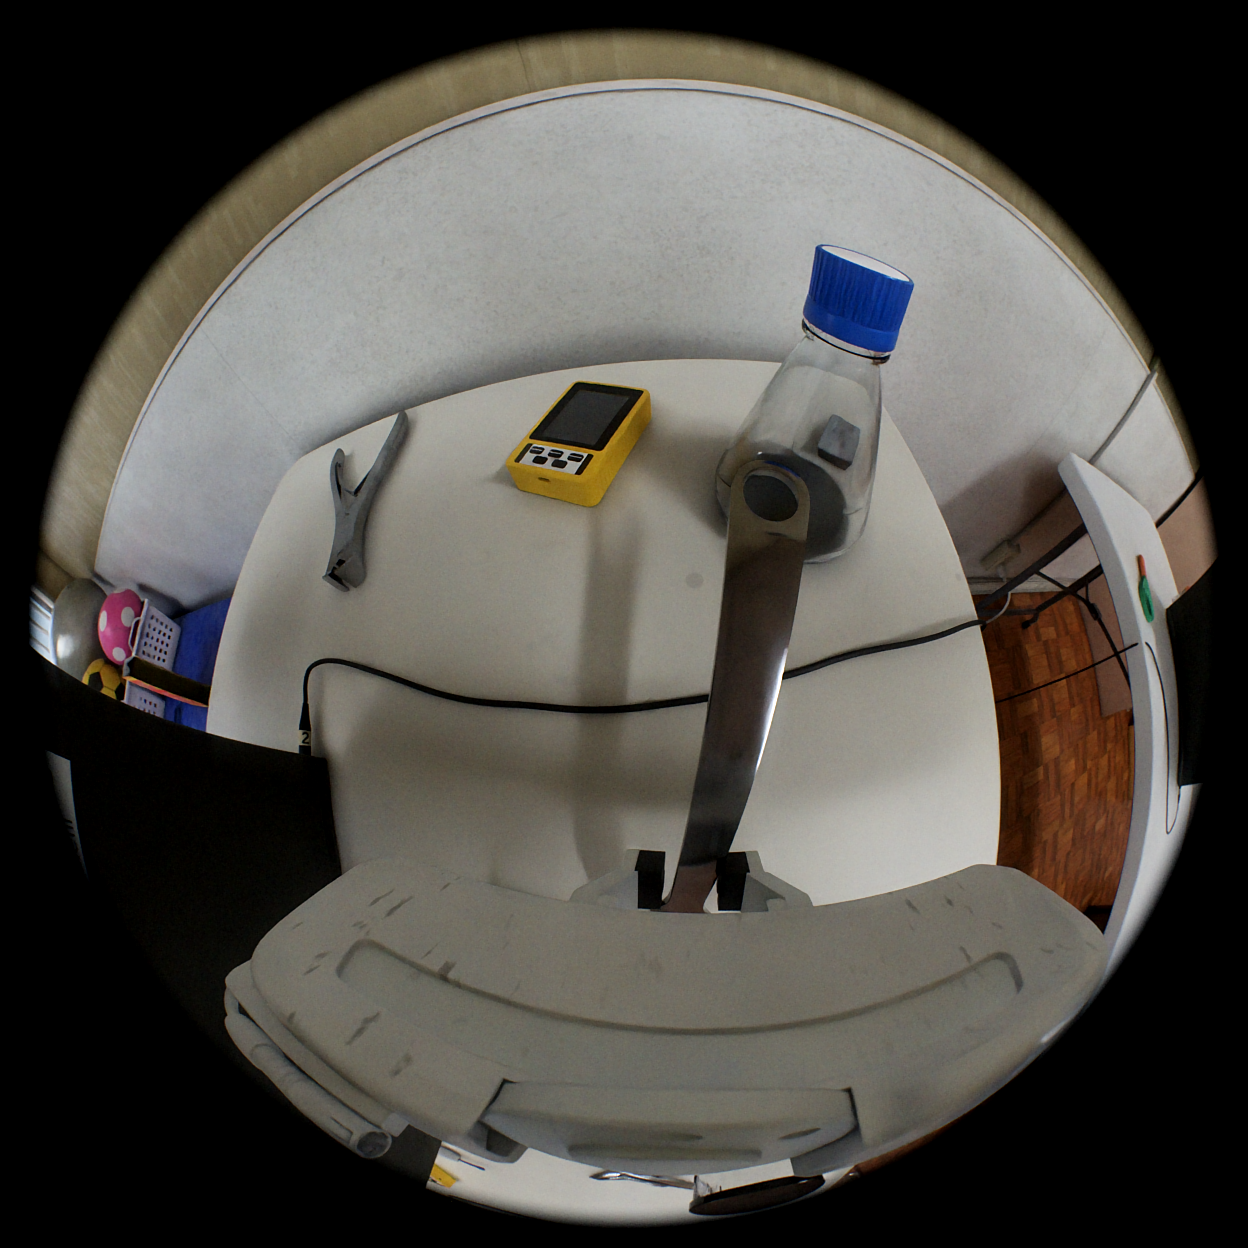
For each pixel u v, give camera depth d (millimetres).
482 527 242
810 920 62
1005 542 592
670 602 207
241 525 460
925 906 52
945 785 149
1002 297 125
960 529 585
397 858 85
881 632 186
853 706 175
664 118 73
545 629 209
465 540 240
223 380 187
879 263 70
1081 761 572
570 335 299
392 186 93
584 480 211
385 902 63
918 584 193
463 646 212
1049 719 683
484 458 269
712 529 221
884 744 165
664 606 206
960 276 137
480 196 136
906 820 147
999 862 571
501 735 191
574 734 187
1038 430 273
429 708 200
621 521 230
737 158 107
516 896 78
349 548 231
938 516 209
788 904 78
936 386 294
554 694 196
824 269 76
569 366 336
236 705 220
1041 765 639
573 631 207
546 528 234
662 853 118
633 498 235
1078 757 584
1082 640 729
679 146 103
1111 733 535
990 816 133
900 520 210
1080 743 600
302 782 152
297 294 153
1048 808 570
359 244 138
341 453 303
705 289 248
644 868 108
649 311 275
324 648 225
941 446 389
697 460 242
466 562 233
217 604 673
